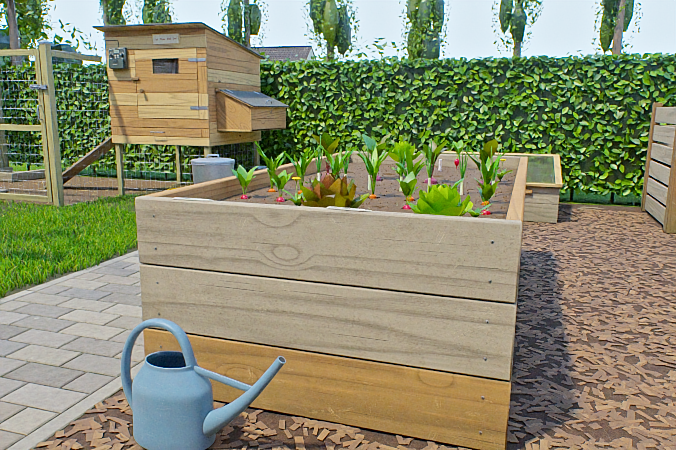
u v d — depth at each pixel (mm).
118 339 2013
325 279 1417
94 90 6384
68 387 1669
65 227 3747
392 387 1413
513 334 1297
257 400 1546
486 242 1276
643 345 2014
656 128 4454
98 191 5539
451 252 1305
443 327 1344
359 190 2161
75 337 2029
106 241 3319
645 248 3415
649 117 4748
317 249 1409
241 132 4883
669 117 4065
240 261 1484
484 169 1835
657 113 4460
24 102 6749
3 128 4654
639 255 3247
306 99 5623
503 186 2309
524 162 2687
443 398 1376
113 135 5068
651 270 2957
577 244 3499
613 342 2036
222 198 1933
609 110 4831
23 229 3677
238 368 1547
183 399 1321
